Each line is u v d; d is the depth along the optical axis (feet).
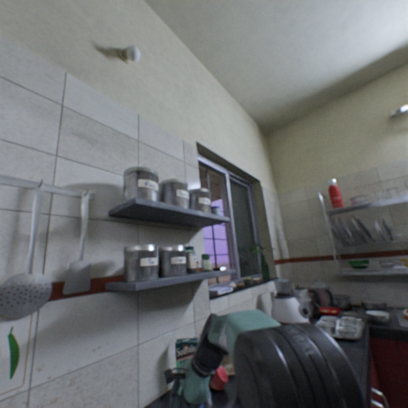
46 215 1.906
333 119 6.713
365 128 6.089
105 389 1.961
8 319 1.567
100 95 2.650
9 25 2.042
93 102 2.549
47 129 2.077
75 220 2.088
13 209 1.734
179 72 4.298
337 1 4.147
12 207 1.732
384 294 5.308
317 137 6.975
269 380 0.548
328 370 0.580
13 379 1.518
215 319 1.458
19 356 1.568
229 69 5.428
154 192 2.293
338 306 5.382
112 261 2.288
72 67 2.463
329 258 6.240
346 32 4.747
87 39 2.716
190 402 1.463
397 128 5.597
